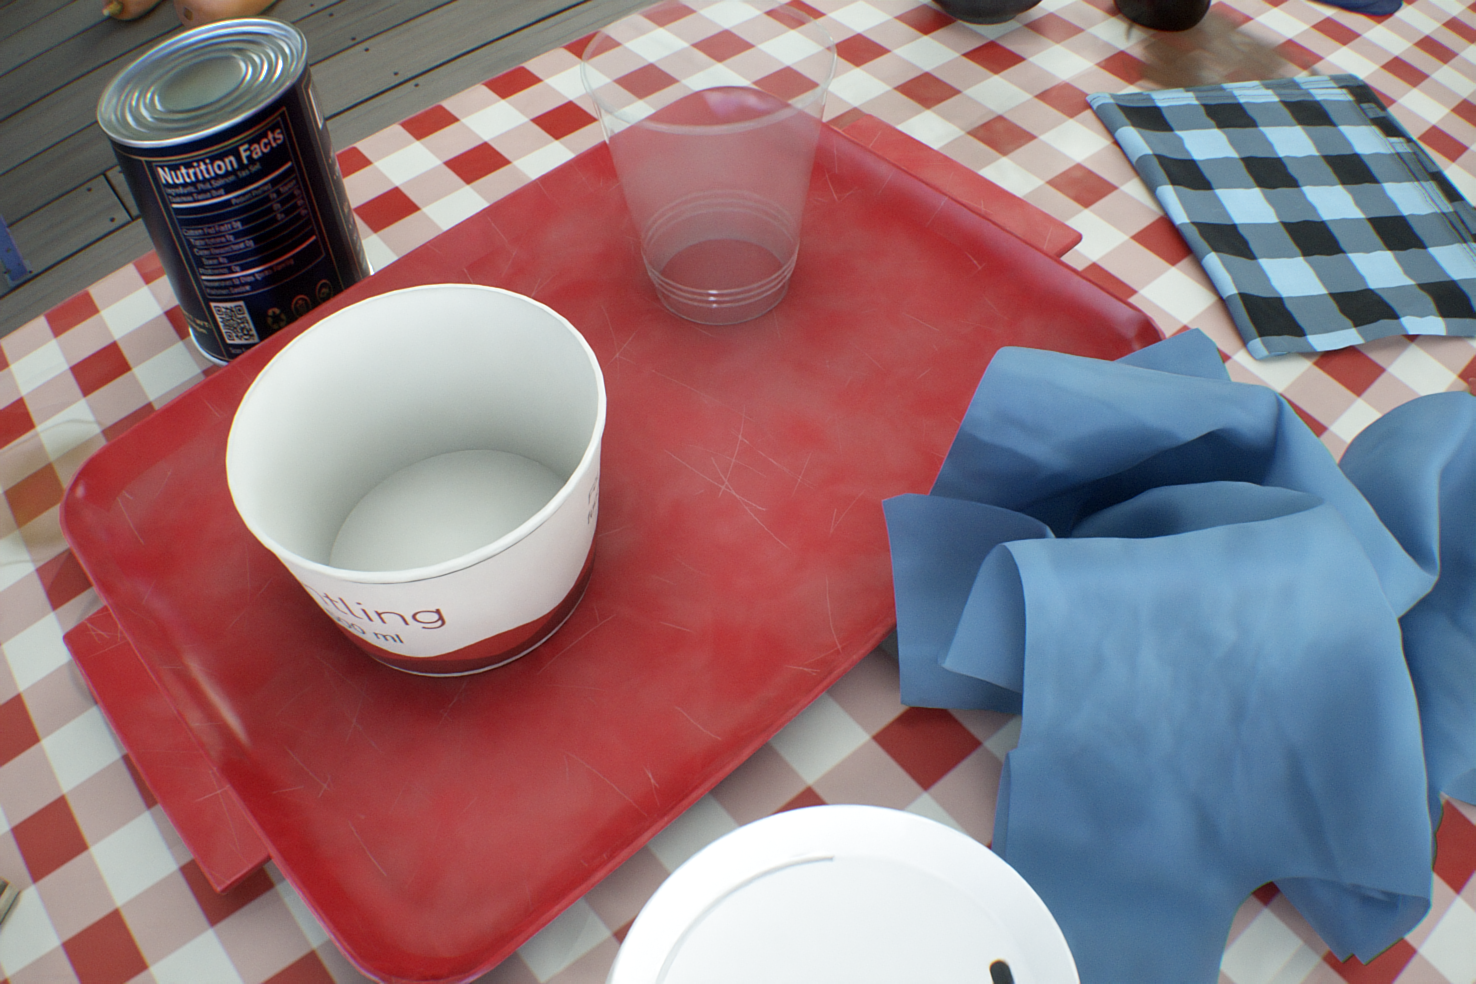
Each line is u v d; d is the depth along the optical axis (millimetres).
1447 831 347
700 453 457
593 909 355
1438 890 335
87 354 518
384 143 601
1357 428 456
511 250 529
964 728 387
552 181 537
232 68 446
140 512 450
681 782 370
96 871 364
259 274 466
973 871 223
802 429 462
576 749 384
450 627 370
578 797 373
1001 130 583
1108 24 646
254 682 403
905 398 469
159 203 437
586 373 394
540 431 441
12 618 428
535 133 597
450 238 515
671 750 382
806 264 519
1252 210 533
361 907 346
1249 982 326
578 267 525
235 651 411
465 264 520
